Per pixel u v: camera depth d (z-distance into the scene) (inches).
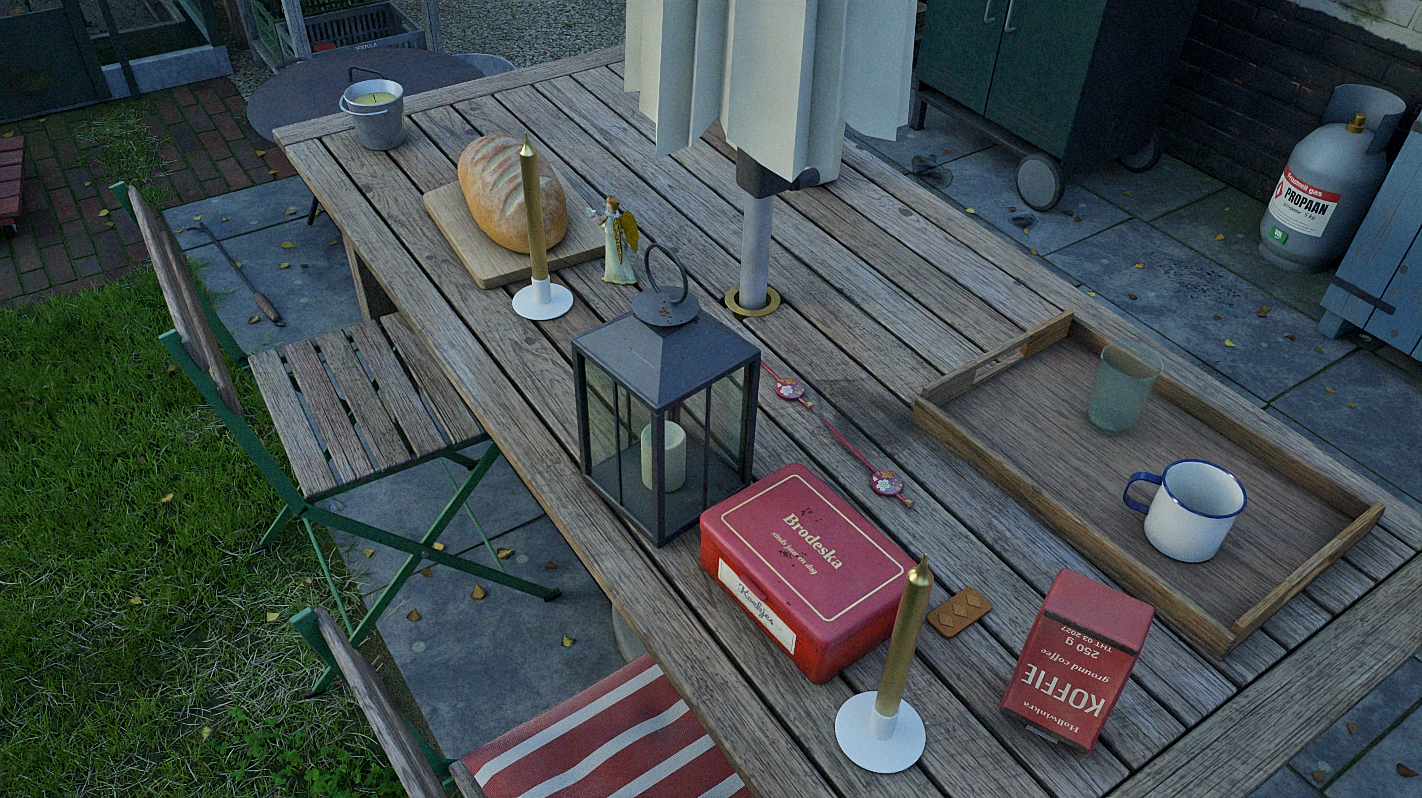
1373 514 44.85
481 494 86.34
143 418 91.69
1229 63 121.53
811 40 42.24
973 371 51.80
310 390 68.07
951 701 39.76
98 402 92.20
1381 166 105.21
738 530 41.66
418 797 33.73
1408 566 45.32
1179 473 45.34
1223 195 125.19
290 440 64.62
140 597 77.58
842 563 40.56
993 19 116.76
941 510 47.00
